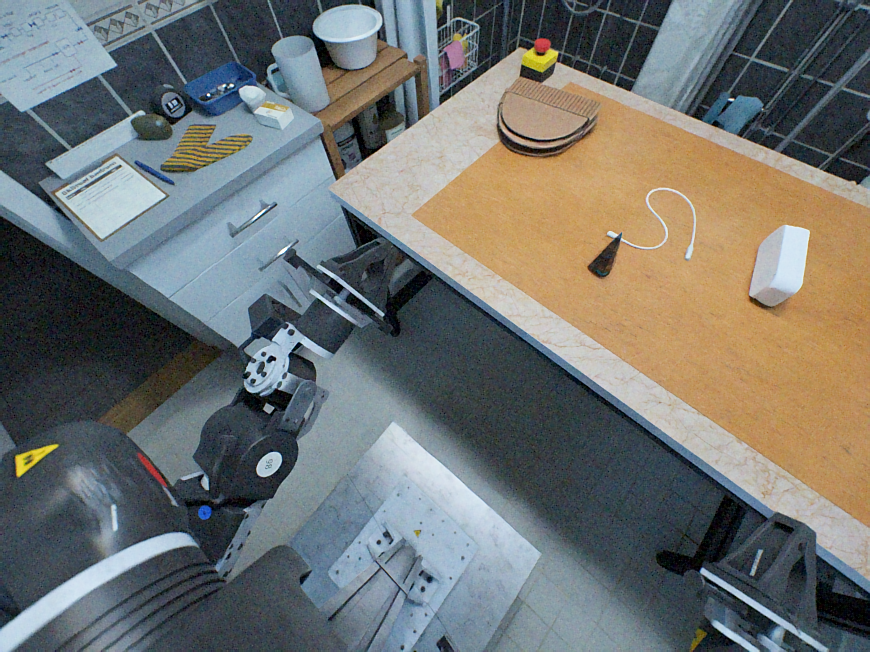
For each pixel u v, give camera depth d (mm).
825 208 732
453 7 1414
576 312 647
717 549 971
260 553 1190
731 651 250
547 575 1133
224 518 338
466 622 716
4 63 672
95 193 769
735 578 259
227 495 332
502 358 1466
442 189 798
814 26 1192
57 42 705
